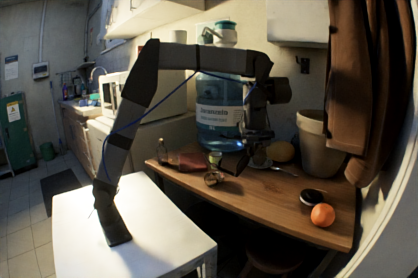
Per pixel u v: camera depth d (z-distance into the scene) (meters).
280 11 0.589
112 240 0.360
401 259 0.162
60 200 0.474
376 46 0.216
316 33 0.536
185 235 0.415
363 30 0.217
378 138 0.244
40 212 1.163
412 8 0.107
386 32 0.186
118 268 0.296
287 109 0.826
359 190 0.523
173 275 0.325
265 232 0.732
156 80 0.326
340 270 0.334
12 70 1.522
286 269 0.531
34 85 1.935
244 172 0.657
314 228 0.373
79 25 2.253
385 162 0.281
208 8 0.924
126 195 0.556
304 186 0.552
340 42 0.259
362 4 0.217
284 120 0.849
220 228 0.771
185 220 0.467
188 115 1.076
